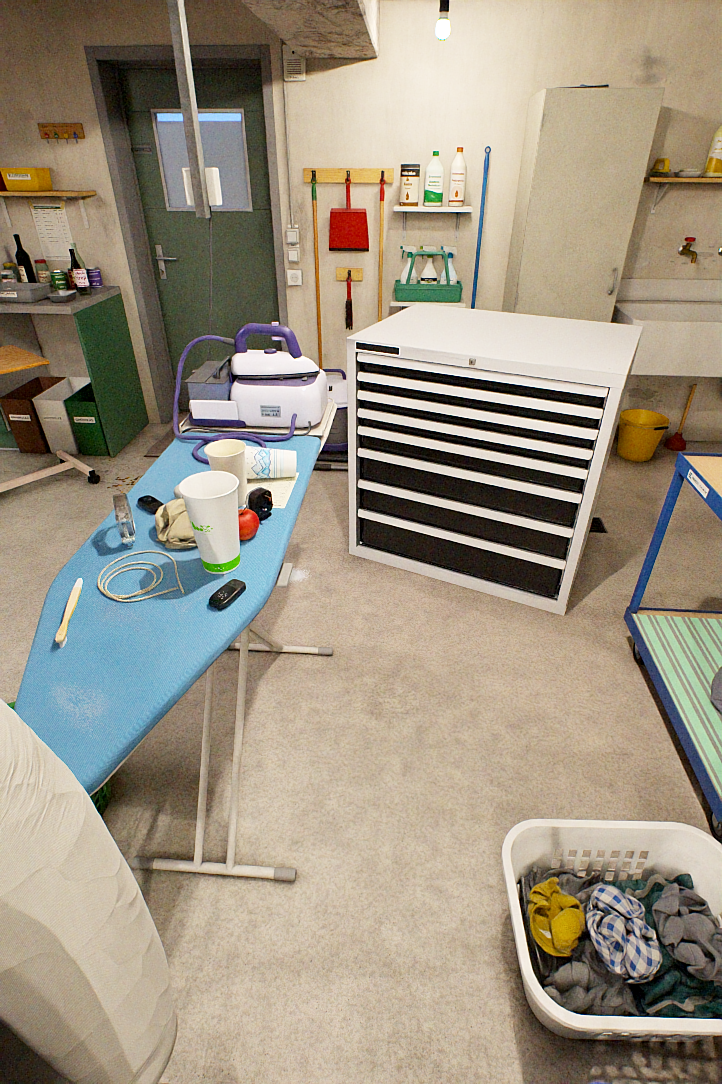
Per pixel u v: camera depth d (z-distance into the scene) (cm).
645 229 318.1
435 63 285.6
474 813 162.5
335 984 128.5
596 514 301.6
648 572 198.1
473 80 288.2
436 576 253.5
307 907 141.8
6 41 293.7
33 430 352.9
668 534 285.5
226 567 107.4
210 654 91.0
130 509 120.7
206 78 312.4
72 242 344.1
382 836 156.8
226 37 286.2
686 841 132.9
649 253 324.4
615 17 271.4
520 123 296.3
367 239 326.5
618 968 115.7
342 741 182.6
